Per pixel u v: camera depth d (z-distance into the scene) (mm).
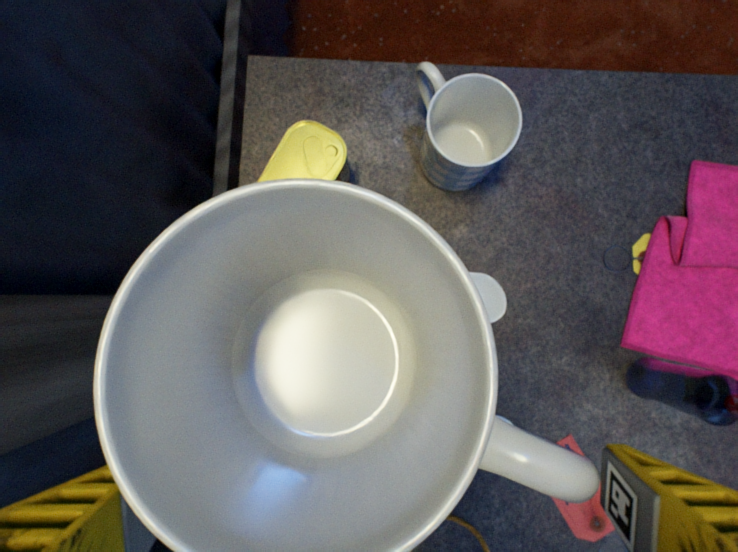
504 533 496
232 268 140
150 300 106
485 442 95
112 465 92
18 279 396
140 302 102
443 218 515
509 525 497
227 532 100
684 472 102
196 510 102
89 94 484
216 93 806
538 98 519
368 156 521
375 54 1353
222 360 176
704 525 83
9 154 379
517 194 514
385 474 135
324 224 126
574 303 506
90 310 339
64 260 453
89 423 505
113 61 516
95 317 329
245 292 171
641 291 502
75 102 451
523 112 518
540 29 1342
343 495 133
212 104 814
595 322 504
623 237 508
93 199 487
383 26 1356
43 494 96
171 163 655
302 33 1362
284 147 443
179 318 126
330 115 525
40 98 414
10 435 252
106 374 96
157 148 616
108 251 541
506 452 105
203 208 100
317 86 527
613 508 110
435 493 97
